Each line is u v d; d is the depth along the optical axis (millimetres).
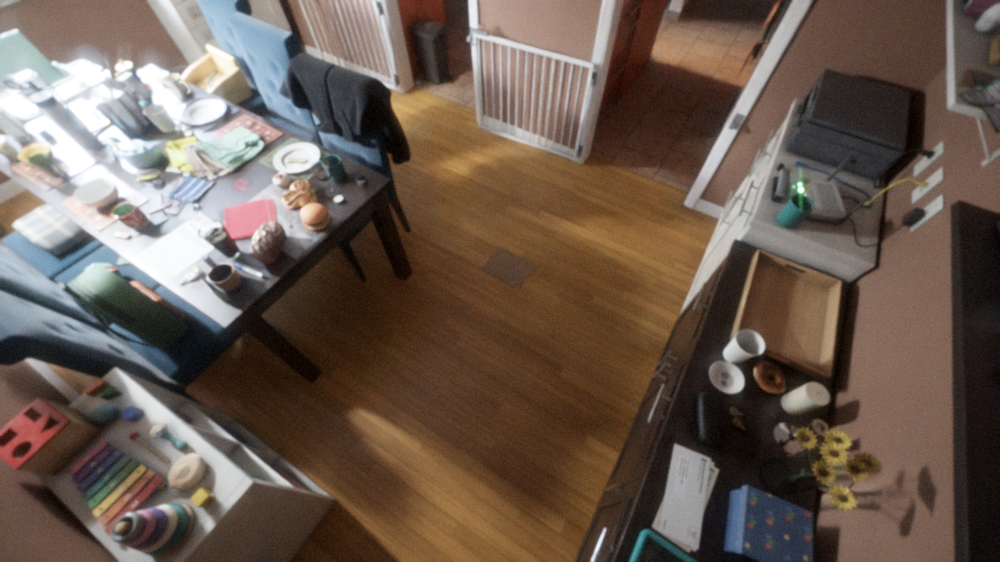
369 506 1762
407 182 2867
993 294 726
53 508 1124
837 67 1828
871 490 954
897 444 948
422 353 2157
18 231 1964
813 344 1342
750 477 1121
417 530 1716
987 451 578
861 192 1581
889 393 1052
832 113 1584
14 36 2162
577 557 1527
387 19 2967
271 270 1530
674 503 1080
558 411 2003
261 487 1231
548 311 2313
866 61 1761
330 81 1813
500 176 2919
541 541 1703
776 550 945
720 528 1053
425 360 2136
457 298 2349
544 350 2180
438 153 3043
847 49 1765
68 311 1583
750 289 1458
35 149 1820
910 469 881
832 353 1278
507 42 2486
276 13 3326
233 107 2080
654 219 2718
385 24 3004
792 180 1611
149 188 1753
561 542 1702
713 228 2684
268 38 2030
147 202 1708
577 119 2753
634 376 2110
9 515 994
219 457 1215
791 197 1420
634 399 2043
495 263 2487
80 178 1779
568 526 1735
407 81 3424
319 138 2434
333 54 3586
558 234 2630
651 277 2457
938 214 1222
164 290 1790
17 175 1781
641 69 3706
